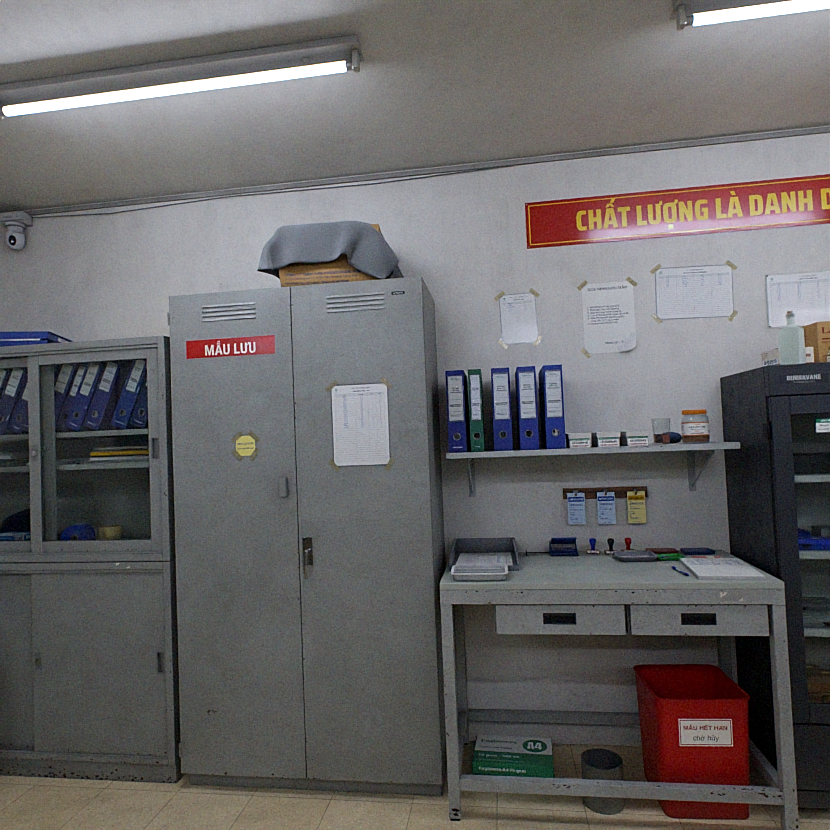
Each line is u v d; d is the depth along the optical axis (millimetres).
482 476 2608
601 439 2261
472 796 2182
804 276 2437
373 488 2219
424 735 2166
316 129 2314
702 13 1656
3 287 2976
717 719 1995
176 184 2748
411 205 2688
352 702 2207
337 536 2234
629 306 2537
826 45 1924
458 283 2647
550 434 2273
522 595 2032
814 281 2431
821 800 1971
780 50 1940
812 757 1975
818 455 2136
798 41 1898
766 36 1867
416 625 2182
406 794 2210
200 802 2212
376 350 2232
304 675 2236
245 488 2291
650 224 2532
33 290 2952
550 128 2378
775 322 2448
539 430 2578
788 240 2454
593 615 2002
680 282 2510
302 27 1742
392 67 1947
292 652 2246
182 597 2315
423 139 2425
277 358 2287
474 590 2056
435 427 2459
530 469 2579
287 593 2255
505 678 2569
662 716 2018
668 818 2014
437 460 2478
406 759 2173
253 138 2363
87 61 1855
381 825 2038
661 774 2034
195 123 2236
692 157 2518
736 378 2301
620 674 2501
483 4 1679
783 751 1901
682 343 2503
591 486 2540
